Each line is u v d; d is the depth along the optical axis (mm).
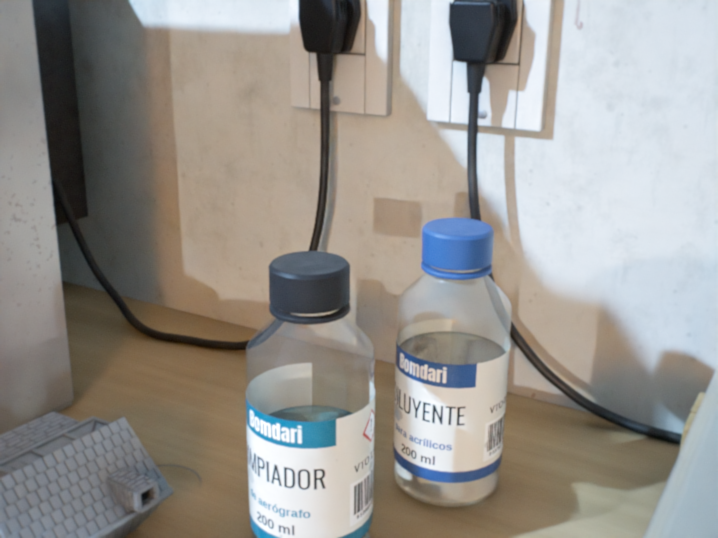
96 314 656
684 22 451
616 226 498
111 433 380
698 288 485
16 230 459
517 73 494
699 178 468
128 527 383
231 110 613
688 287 487
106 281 639
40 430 390
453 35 481
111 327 632
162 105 643
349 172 578
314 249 566
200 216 655
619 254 502
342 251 598
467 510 422
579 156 498
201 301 678
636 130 478
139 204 683
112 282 723
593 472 455
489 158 525
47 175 471
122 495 361
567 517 418
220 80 610
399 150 555
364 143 566
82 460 365
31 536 335
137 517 373
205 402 524
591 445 481
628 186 488
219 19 596
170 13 616
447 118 523
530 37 484
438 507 424
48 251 480
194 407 518
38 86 456
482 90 507
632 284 503
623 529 409
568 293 524
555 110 497
